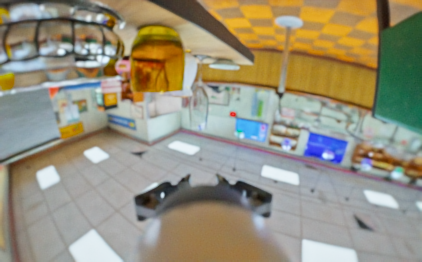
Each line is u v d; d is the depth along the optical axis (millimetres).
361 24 839
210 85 4001
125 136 6099
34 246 1296
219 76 3320
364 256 1625
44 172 3025
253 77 3002
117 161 4272
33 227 1568
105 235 1996
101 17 87
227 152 5499
